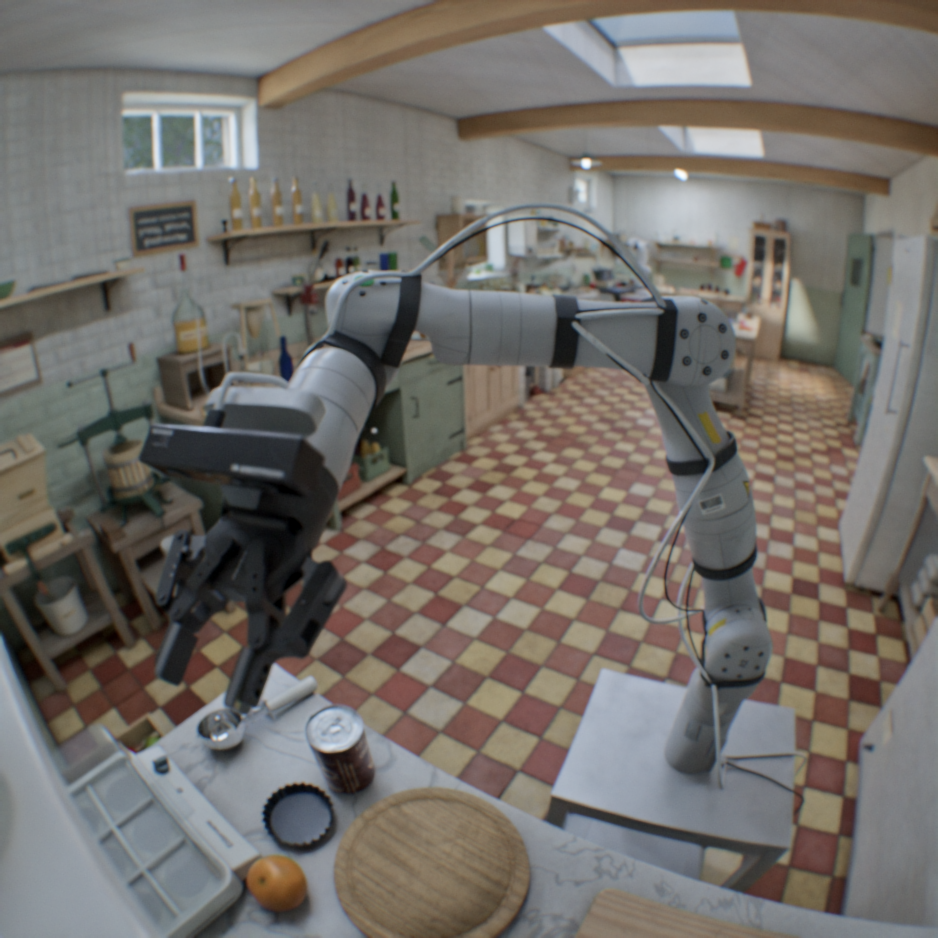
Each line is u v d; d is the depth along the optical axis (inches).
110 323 77.32
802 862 37.84
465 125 146.10
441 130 141.48
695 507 20.89
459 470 136.95
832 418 168.24
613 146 187.86
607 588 89.68
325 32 68.96
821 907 31.86
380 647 77.99
